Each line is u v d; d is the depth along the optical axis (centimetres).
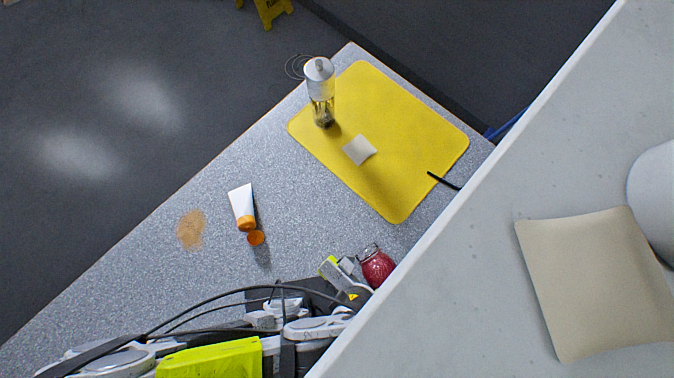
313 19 184.7
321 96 45.6
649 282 10.5
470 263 11.2
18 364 44.8
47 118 162.9
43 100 166.9
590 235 10.9
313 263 49.5
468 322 10.6
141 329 46.4
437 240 11.5
